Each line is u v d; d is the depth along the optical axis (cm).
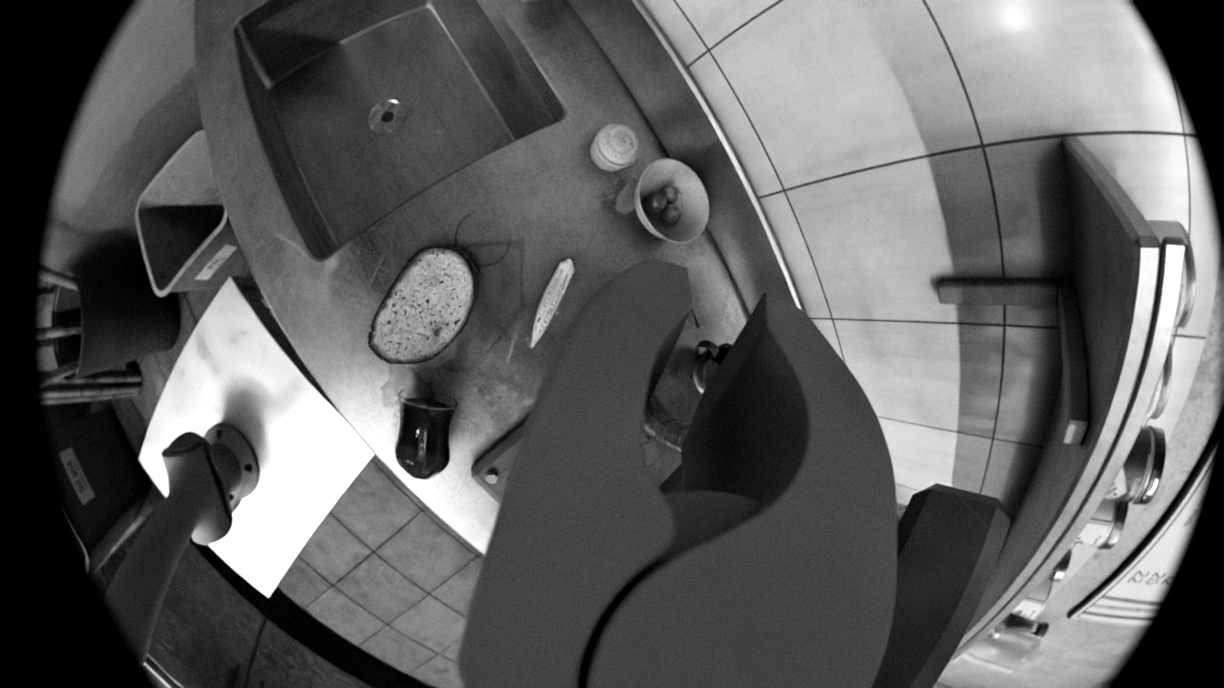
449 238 35.3
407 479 33.4
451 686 101.8
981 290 24.6
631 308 7.6
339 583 84.0
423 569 103.0
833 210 36.4
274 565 25.6
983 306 26.4
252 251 23.2
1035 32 7.4
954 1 11.7
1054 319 18.8
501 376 39.0
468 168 35.7
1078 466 8.9
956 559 9.8
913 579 10.7
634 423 5.3
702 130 41.3
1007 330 24.7
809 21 23.3
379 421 31.9
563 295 42.4
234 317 25.4
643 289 8.5
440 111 49.5
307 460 30.9
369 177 44.8
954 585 8.9
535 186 39.8
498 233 38.0
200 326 22.2
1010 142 15.8
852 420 6.4
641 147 46.8
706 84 37.5
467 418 37.1
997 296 23.2
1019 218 18.6
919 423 42.3
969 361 30.8
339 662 74.9
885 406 46.8
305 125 37.0
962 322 29.6
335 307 29.2
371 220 45.8
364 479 94.2
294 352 32.5
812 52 25.6
